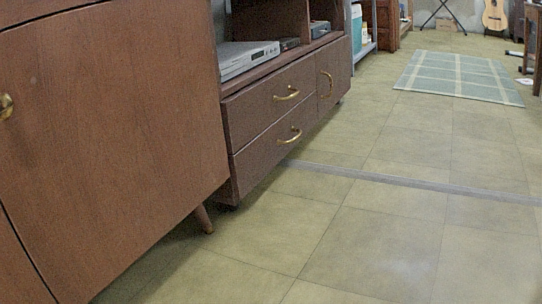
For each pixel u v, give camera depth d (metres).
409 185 1.025
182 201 0.718
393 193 1.004
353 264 0.768
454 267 0.699
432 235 0.813
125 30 0.522
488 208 0.864
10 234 0.376
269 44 1.068
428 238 0.806
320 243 0.849
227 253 0.845
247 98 0.888
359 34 2.306
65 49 0.429
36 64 0.391
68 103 0.452
